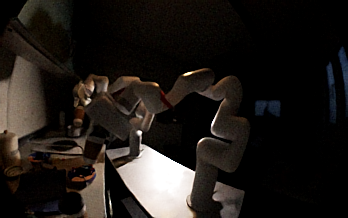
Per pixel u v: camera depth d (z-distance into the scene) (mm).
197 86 395
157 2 782
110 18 957
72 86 1105
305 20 412
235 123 305
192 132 1938
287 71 1531
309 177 315
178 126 2150
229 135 315
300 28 535
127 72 1558
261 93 3590
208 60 1977
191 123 1932
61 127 700
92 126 248
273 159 756
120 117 318
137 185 422
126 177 468
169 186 445
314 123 740
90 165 378
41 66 404
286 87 2466
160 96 369
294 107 2410
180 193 398
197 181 328
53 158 303
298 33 610
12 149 136
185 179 512
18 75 234
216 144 314
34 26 133
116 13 892
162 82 1922
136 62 1633
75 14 359
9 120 184
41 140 415
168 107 423
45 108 553
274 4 478
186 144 2038
